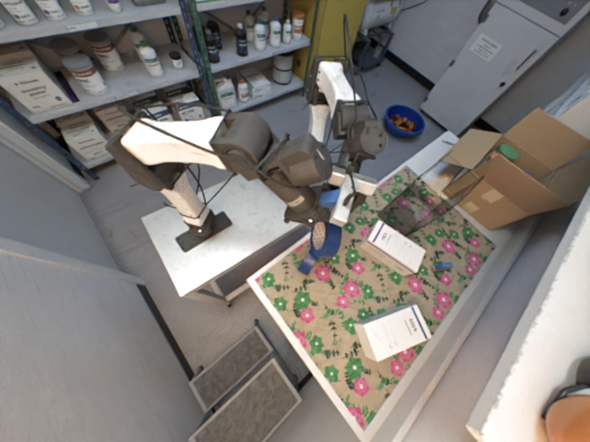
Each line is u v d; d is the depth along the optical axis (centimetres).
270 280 69.4
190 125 30.7
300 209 38.3
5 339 52.8
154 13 119.6
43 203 115.0
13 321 57.0
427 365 63.9
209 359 131.0
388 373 63.2
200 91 208.0
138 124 34.2
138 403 76.8
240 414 86.0
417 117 248.1
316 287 70.7
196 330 136.3
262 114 228.7
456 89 230.2
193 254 72.6
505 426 22.4
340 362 62.5
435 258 82.3
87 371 67.0
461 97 230.6
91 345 74.5
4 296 58.9
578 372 24.4
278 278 70.1
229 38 182.8
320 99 63.2
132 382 80.5
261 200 85.5
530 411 23.4
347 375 61.4
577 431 19.5
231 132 27.7
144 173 37.5
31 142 125.5
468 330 65.4
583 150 83.6
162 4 123.3
